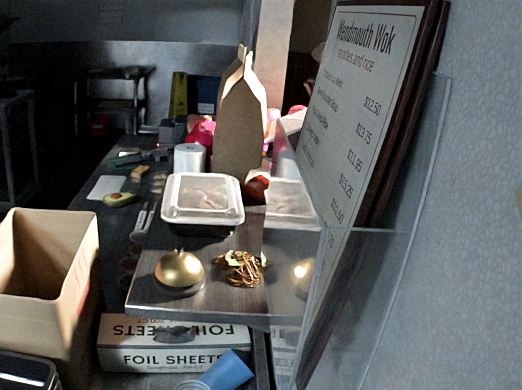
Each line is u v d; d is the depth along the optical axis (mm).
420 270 226
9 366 526
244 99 1010
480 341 159
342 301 272
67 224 788
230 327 788
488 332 154
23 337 560
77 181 3519
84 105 4032
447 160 204
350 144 286
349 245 254
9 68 4079
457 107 194
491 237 161
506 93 153
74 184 3456
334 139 323
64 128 3947
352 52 315
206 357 744
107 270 1026
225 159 1070
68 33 4005
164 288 637
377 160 237
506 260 149
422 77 214
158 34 4112
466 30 182
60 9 3881
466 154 186
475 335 163
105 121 4125
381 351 266
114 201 1300
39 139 4410
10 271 740
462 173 189
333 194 301
